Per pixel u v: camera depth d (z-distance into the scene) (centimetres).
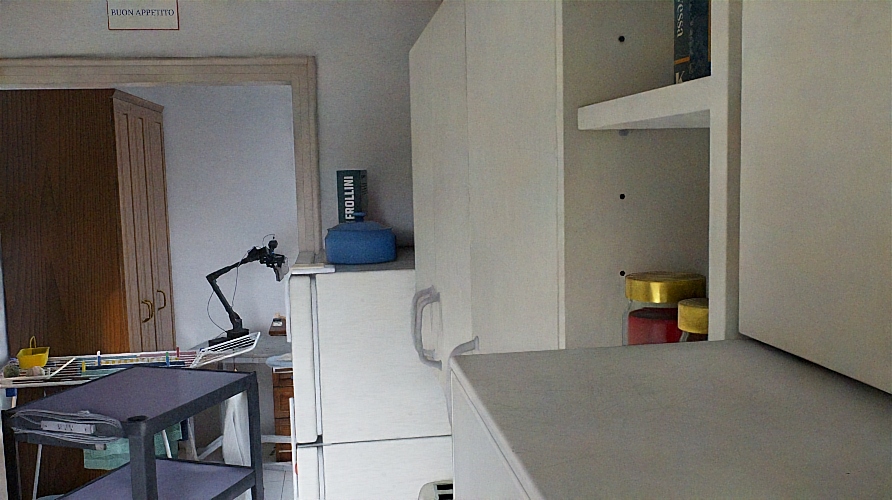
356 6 249.7
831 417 26.9
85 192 404.9
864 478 21.7
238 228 536.3
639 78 67.0
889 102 27.6
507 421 27.3
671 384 31.3
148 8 240.5
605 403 29.0
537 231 76.1
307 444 197.6
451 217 131.1
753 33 36.3
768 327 36.0
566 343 68.4
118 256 410.2
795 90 33.2
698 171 68.5
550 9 68.8
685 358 35.3
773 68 34.7
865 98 28.9
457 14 117.3
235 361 450.6
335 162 253.5
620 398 29.6
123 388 298.3
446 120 132.5
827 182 31.3
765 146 35.6
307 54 249.1
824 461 23.0
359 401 198.2
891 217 27.8
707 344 37.9
